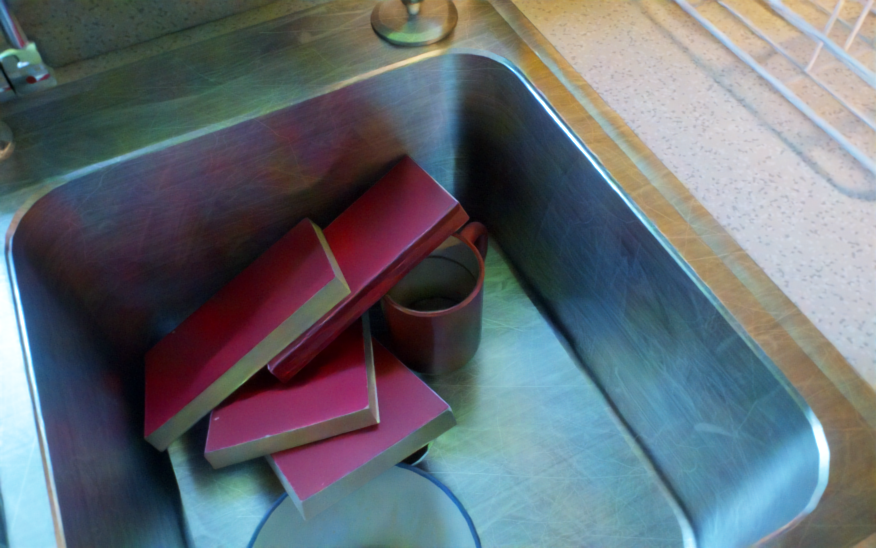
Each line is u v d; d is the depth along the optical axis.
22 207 0.481
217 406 0.535
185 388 0.545
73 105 0.537
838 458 0.369
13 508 0.365
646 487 0.558
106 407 0.507
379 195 0.601
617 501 0.553
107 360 0.559
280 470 0.491
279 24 0.584
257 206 0.586
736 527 0.465
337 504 0.522
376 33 0.574
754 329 0.413
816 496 0.360
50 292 0.500
